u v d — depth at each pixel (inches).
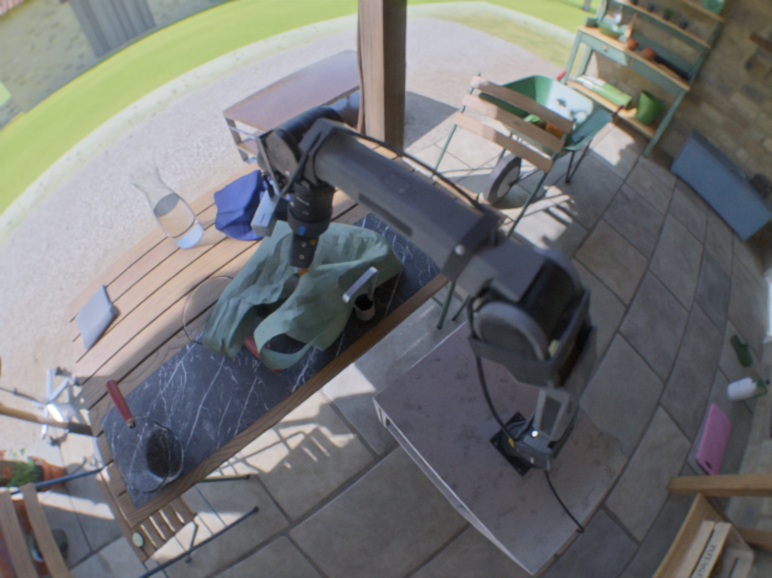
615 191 70.91
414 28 141.61
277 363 18.83
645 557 28.54
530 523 16.05
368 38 36.00
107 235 67.96
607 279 56.85
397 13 32.03
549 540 15.17
